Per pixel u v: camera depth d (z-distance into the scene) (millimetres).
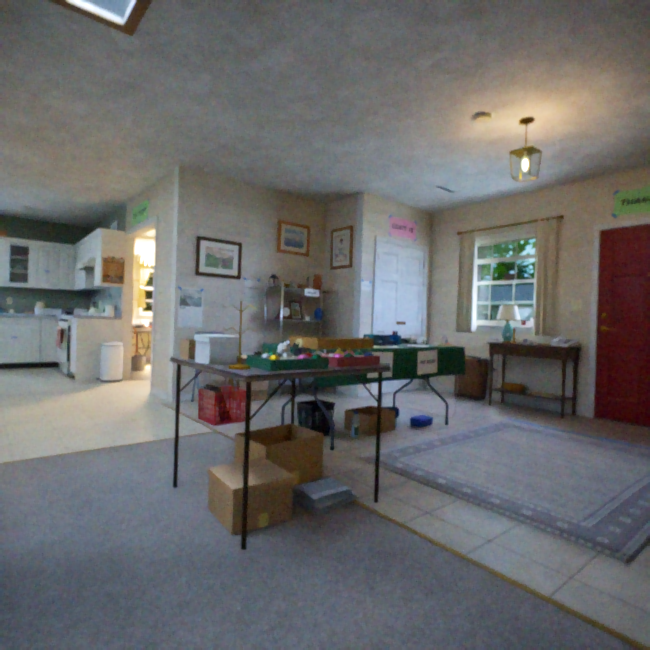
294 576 1547
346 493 2185
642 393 4208
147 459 2760
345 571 1589
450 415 4425
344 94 3068
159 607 1359
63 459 2708
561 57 2571
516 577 1586
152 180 5149
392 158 4223
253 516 1881
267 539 1802
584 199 4651
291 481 1985
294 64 2729
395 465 2782
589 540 1871
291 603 1399
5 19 2397
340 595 1448
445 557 1707
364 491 2351
